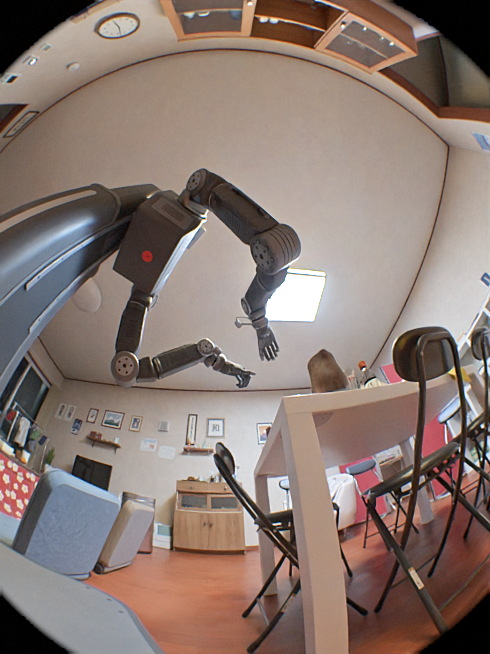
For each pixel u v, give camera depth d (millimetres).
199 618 225
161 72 653
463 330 1310
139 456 2335
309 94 886
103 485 1716
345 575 438
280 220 1710
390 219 1622
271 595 416
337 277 2114
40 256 153
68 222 188
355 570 449
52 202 161
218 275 2050
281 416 470
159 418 2847
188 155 1268
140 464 2250
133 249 443
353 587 301
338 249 1896
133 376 514
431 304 1835
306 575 184
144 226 410
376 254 1911
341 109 942
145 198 461
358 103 854
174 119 1022
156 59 528
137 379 537
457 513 335
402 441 975
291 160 1339
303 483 316
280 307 2230
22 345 174
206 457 2481
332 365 583
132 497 1248
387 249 1860
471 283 1137
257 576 688
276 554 1212
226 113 1041
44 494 233
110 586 262
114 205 306
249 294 623
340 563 182
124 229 444
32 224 123
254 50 572
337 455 785
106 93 637
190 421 2870
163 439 2599
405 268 2005
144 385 3207
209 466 2388
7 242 89
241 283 2127
